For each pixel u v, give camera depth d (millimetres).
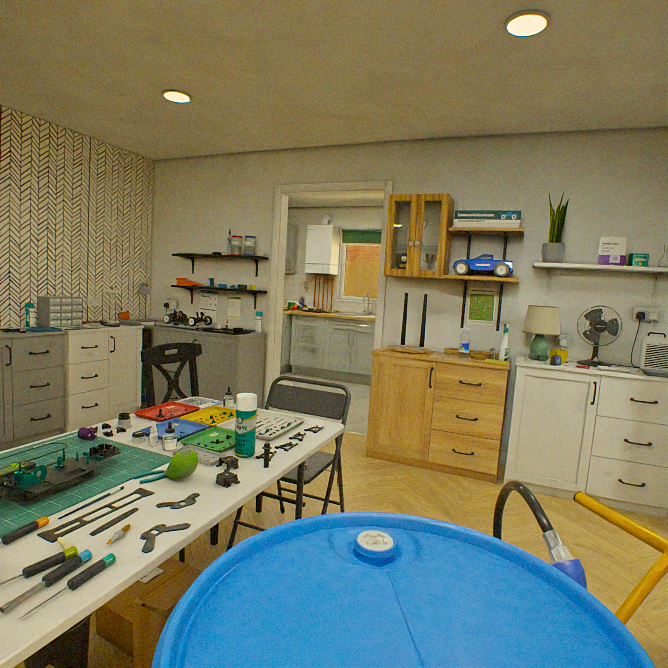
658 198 2843
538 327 2918
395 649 419
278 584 510
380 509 2572
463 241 3356
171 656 406
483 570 558
